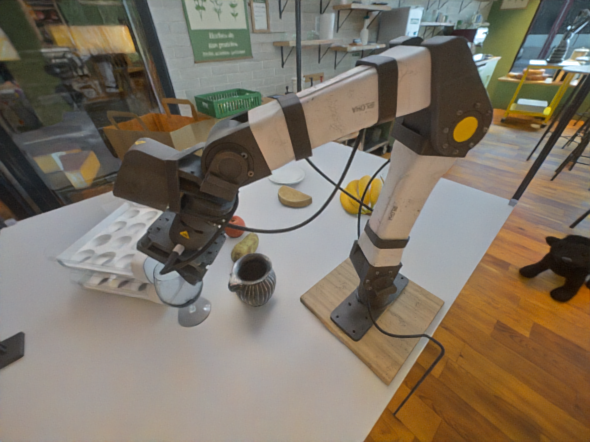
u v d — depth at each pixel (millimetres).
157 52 945
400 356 421
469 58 212
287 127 237
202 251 276
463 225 724
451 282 562
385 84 227
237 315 510
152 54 937
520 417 1036
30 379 422
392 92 233
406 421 1036
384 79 224
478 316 1406
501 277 1621
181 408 384
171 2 1501
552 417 1032
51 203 925
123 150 774
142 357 447
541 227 2015
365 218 764
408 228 364
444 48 203
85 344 469
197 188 271
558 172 2557
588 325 1346
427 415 1050
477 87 229
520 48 4787
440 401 1088
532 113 3969
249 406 384
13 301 551
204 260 340
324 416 371
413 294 519
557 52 3634
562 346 1261
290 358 439
